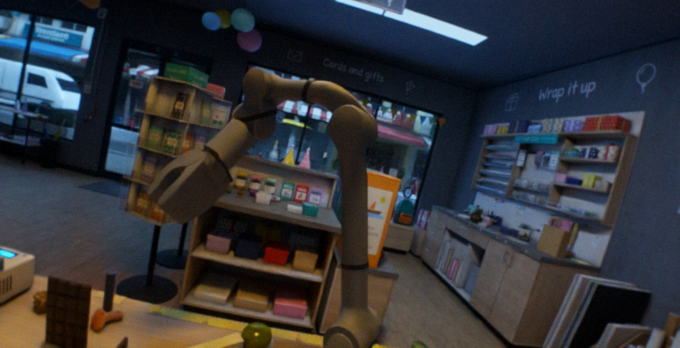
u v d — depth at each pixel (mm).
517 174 3579
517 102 3969
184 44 4498
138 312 568
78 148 4507
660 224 1985
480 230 3117
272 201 2162
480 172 4279
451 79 4976
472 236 3260
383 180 1895
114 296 591
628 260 2162
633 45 2447
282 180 2395
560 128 2910
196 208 521
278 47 4646
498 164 3918
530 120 3653
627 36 2391
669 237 1902
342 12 3557
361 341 442
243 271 2446
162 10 4403
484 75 4389
